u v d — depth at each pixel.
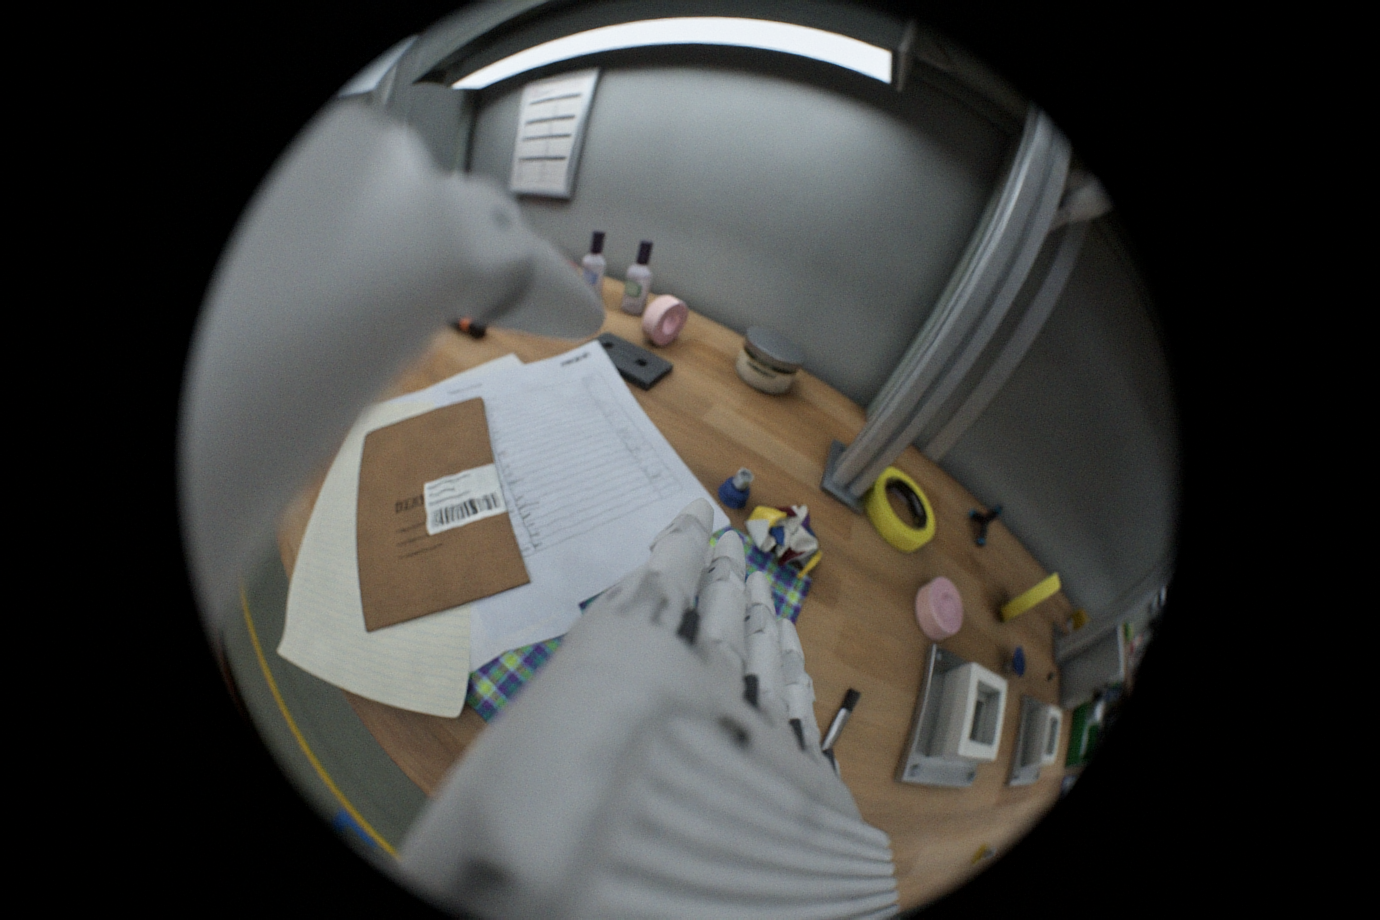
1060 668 0.216
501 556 0.209
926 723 0.172
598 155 0.424
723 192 0.400
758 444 0.365
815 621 0.243
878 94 0.167
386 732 0.097
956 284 0.277
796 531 0.288
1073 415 0.251
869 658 0.226
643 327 0.420
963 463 0.447
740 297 0.510
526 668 0.170
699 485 0.305
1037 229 0.085
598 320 0.055
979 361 0.344
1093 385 0.197
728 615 0.074
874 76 0.123
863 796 0.135
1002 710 0.142
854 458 0.315
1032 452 0.341
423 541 0.193
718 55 0.208
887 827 0.107
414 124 0.422
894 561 0.305
